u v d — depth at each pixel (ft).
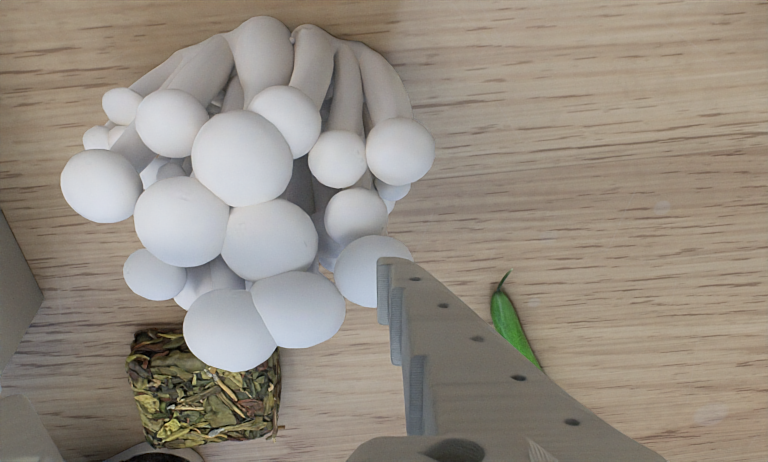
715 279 0.777
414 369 0.279
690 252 0.753
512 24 0.599
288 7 0.581
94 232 0.699
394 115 0.470
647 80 0.635
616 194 0.705
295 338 0.449
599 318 0.802
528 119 0.652
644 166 0.688
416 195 0.694
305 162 0.558
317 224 0.487
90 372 0.810
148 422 0.781
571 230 0.728
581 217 0.719
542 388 0.253
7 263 0.678
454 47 0.608
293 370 0.825
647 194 0.707
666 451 0.949
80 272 0.727
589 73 0.628
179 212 0.420
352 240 0.461
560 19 0.599
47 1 0.568
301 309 0.435
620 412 0.898
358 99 0.515
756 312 0.809
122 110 0.506
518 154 0.673
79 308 0.754
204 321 0.436
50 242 0.703
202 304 0.442
